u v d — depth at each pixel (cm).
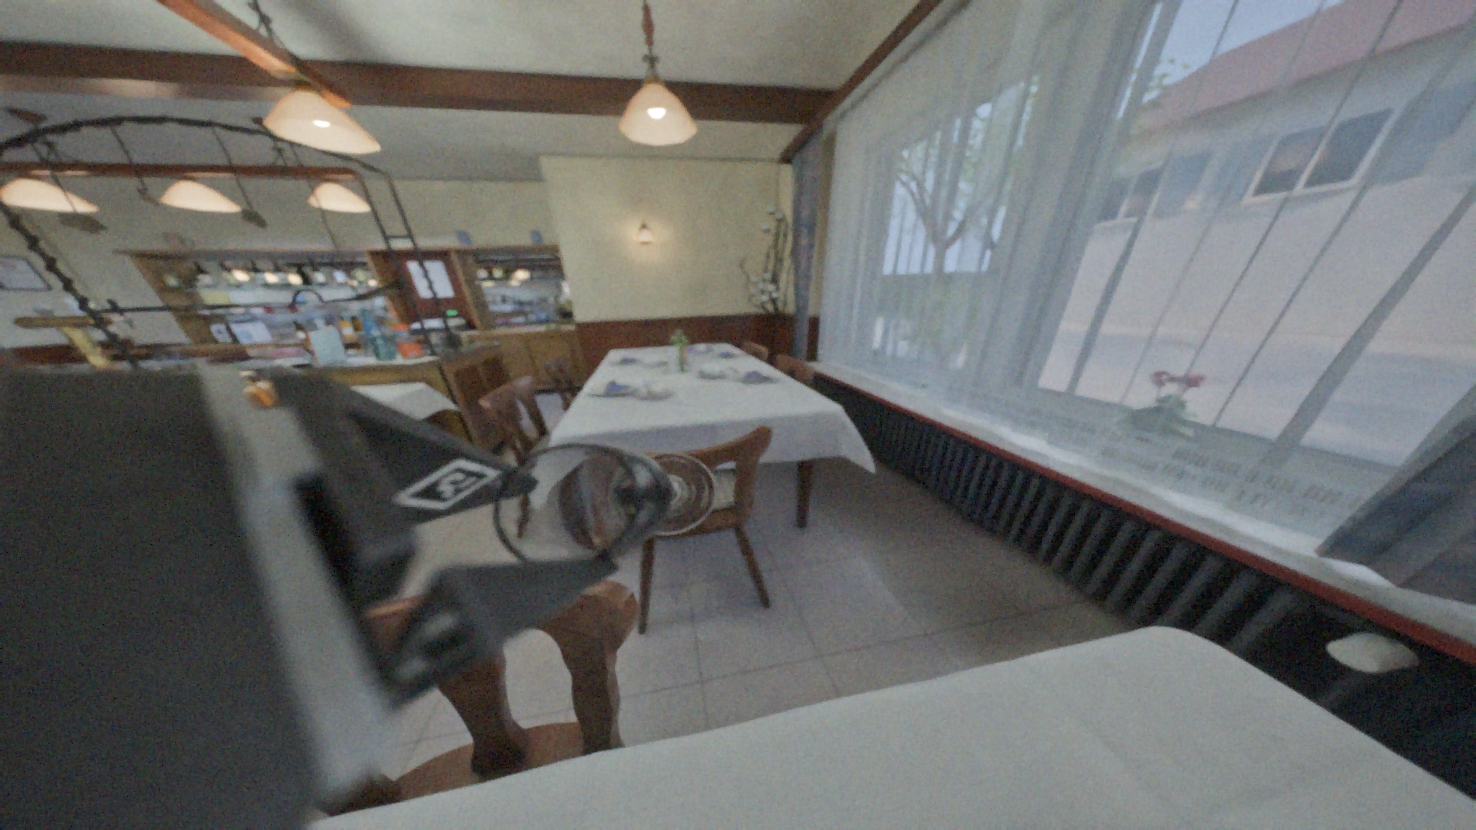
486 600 5.6
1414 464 52.3
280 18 138.0
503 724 46.1
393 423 9.1
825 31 155.6
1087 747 28.9
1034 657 36.5
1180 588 84.6
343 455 6.3
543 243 351.6
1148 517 76.7
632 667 93.2
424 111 207.2
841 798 26.5
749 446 84.1
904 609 107.2
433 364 175.6
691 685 88.4
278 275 312.3
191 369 175.5
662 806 26.4
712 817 25.8
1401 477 53.2
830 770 28.1
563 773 28.6
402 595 119.4
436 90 172.2
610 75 180.4
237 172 215.9
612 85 183.0
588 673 42.9
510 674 92.6
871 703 32.6
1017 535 115.2
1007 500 116.1
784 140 264.3
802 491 136.7
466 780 45.6
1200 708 31.2
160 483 5.0
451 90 173.1
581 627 41.1
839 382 200.3
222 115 203.6
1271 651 73.4
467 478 12.5
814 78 189.3
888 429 173.1
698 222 311.5
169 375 6.7
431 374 180.3
